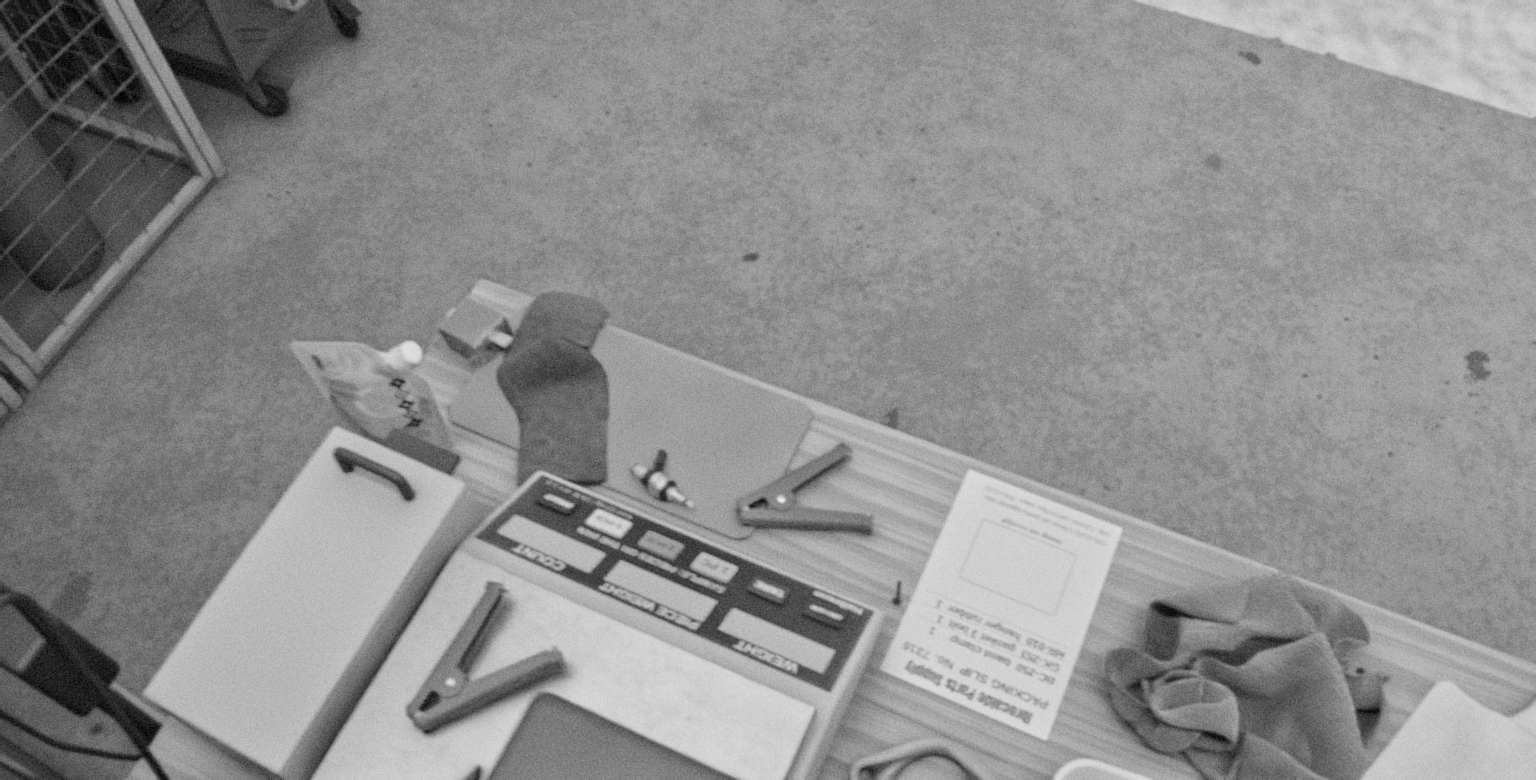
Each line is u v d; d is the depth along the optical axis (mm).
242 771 903
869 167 2461
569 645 846
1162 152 2455
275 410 2185
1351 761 827
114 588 1989
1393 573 1905
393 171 2518
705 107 2582
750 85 2615
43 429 2183
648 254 2355
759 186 2444
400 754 805
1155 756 882
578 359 1060
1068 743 891
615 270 2335
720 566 930
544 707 515
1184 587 957
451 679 811
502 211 2437
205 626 836
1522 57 2593
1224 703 844
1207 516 1982
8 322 2322
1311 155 2436
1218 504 1993
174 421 2181
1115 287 2261
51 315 2326
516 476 1043
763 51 2677
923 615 954
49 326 2310
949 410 2122
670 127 2552
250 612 841
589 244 2376
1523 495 1971
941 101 2563
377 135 2583
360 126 2603
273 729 792
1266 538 1953
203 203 2496
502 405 1081
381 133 2586
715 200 2427
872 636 900
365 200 2474
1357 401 2094
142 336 2299
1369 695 862
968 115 2536
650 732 808
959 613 954
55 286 2344
